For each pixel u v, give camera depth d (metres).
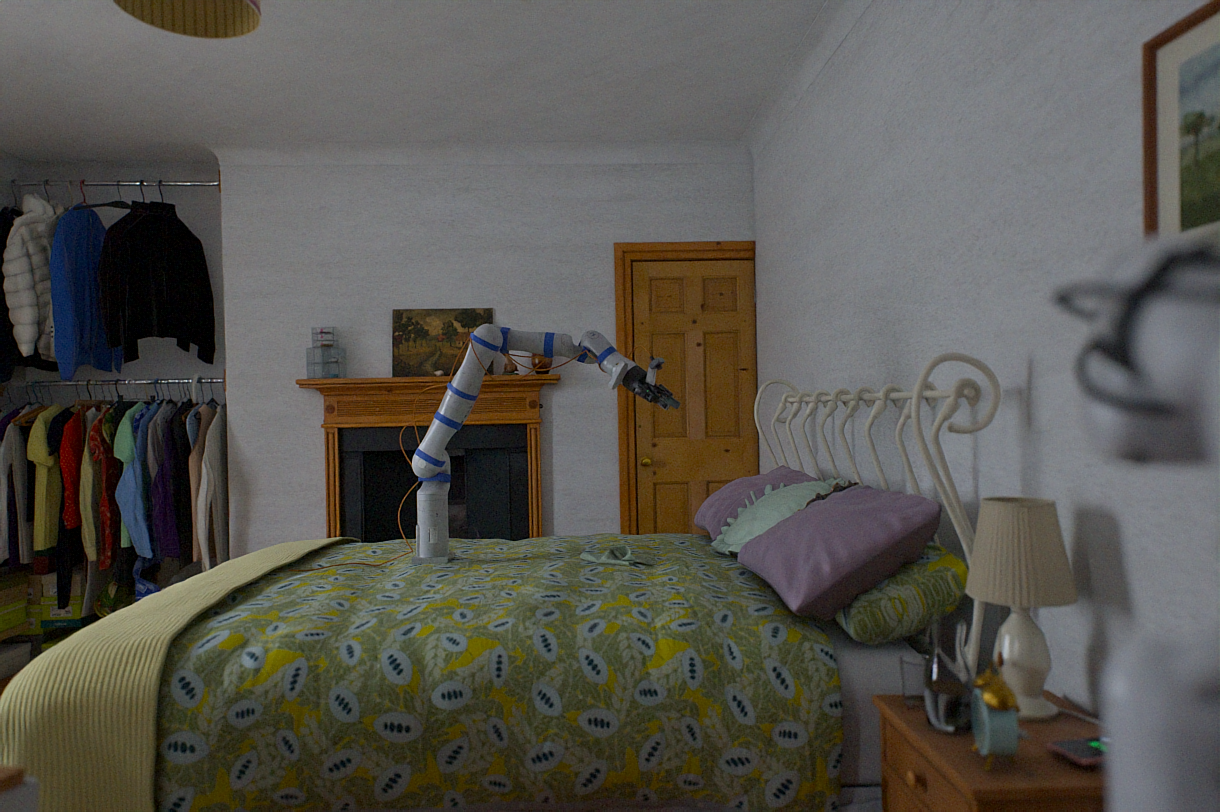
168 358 4.581
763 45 3.190
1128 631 1.517
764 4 2.869
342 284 4.292
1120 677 0.569
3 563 4.211
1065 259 1.676
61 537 4.132
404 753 1.712
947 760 1.393
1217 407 0.377
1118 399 0.579
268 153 4.256
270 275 4.274
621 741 1.729
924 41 2.305
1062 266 1.686
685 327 4.379
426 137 4.159
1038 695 1.586
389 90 3.551
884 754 1.678
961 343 2.117
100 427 4.145
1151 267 0.494
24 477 4.195
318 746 1.703
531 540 2.993
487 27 2.990
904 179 2.451
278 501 4.275
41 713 1.686
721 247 4.366
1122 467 1.519
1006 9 1.884
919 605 1.877
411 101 3.679
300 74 3.373
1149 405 0.561
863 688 1.836
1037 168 1.769
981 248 2.008
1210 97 1.297
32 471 4.193
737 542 2.517
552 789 1.712
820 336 3.289
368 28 2.983
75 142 4.168
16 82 3.432
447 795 1.727
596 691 1.748
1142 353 0.469
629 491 4.354
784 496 2.531
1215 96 1.287
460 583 2.211
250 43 3.091
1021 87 1.826
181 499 4.174
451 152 4.299
